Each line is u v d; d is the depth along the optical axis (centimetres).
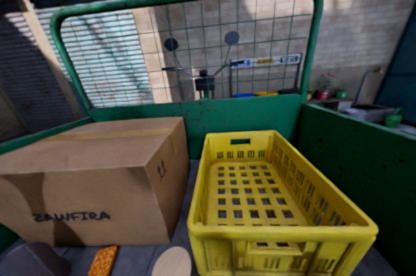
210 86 127.2
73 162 26.8
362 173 32.2
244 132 55.8
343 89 230.2
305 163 35.0
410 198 24.1
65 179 25.3
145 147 30.6
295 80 243.3
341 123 37.1
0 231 35.3
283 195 43.6
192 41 227.0
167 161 34.2
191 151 66.6
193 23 216.8
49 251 27.0
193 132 62.3
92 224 30.8
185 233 36.3
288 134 60.2
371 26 206.6
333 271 25.1
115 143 33.9
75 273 30.2
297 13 204.9
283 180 48.4
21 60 252.8
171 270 24.5
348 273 23.9
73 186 26.0
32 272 24.4
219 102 55.9
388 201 27.3
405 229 25.0
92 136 39.8
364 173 31.7
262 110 56.3
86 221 30.3
